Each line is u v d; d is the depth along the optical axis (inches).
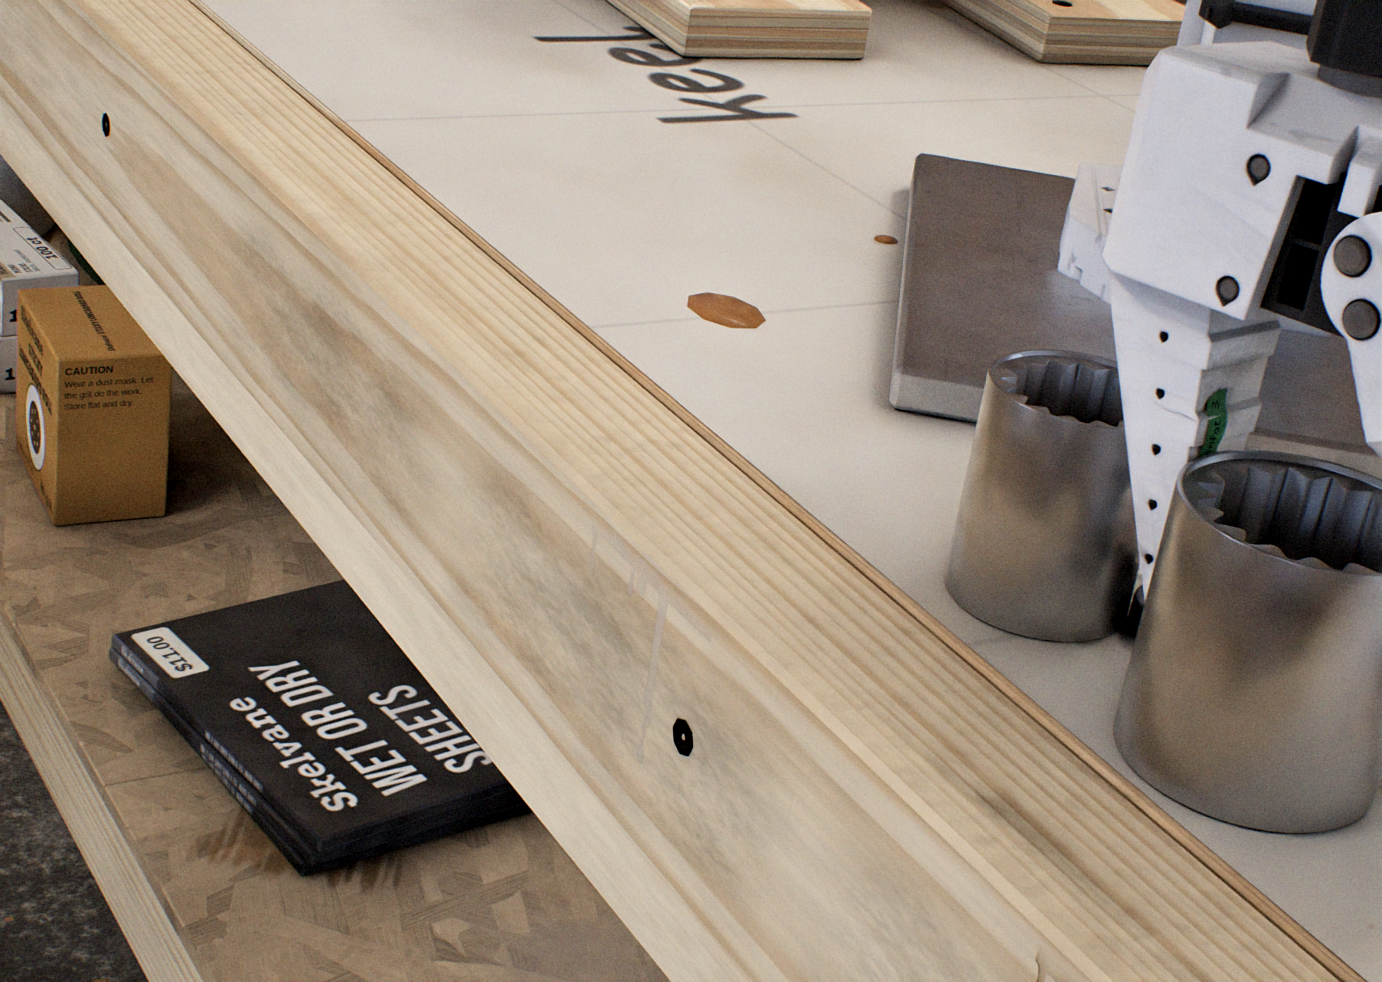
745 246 23.89
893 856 15.12
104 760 51.14
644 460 18.92
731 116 28.04
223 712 51.55
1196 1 24.14
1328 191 14.59
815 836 15.92
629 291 22.28
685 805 17.46
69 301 61.69
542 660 19.35
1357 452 20.12
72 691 53.46
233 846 48.92
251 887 47.75
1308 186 14.45
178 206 26.26
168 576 58.86
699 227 24.23
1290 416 20.52
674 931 22.62
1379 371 13.97
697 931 22.21
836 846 15.71
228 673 53.05
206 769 51.34
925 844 14.79
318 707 52.27
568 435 19.15
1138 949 13.69
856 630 16.80
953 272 22.75
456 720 52.56
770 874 16.50
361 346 22.00
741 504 18.42
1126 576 17.02
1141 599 17.29
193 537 60.89
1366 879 14.70
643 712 17.88
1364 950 13.99
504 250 22.83
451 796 49.80
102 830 52.62
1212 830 14.98
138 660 53.09
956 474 19.48
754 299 22.55
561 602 18.92
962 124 29.09
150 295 34.83
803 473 19.08
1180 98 14.78
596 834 23.86
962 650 16.77
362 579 28.69
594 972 46.75
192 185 25.76
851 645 16.59
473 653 20.57
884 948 15.33
